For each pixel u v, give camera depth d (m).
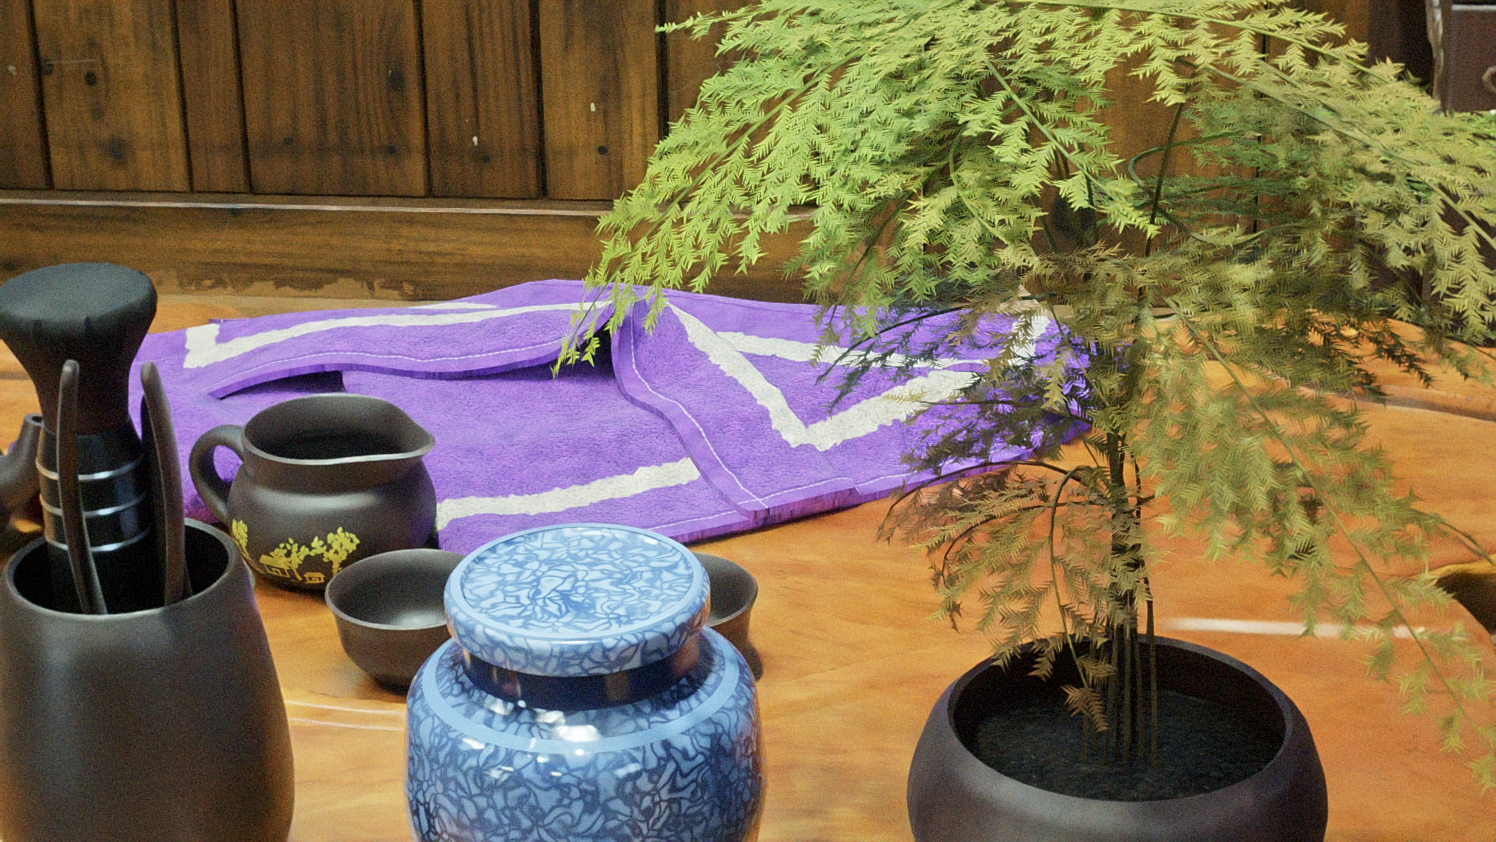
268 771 0.932
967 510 0.812
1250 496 0.755
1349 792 1.000
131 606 0.923
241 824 0.925
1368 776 1.009
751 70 0.802
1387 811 0.989
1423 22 1.852
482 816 0.878
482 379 1.342
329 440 1.253
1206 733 0.865
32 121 2.117
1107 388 0.758
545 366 1.347
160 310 1.837
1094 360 0.787
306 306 2.128
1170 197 0.824
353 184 2.112
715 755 0.885
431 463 1.270
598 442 1.289
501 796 0.873
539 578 0.901
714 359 1.345
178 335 1.399
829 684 1.063
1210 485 0.754
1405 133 0.752
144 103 2.104
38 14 2.086
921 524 0.820
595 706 0.878
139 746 0.902
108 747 0.901
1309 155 0.747
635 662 0.872
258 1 2.066
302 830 0.989
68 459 0.877
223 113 2.102
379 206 2.100
